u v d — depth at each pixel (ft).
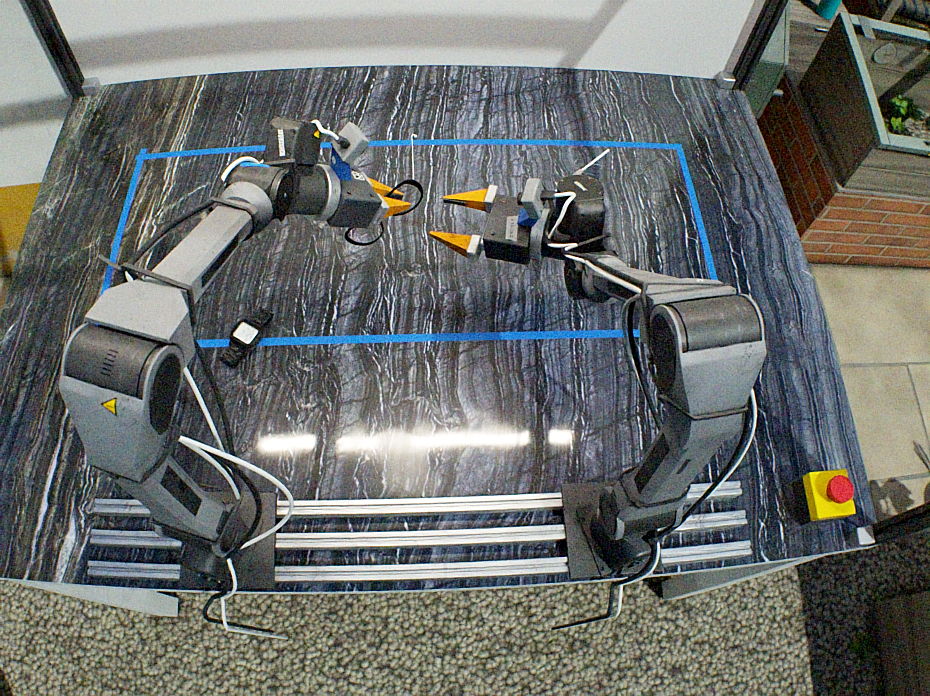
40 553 2.690
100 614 5.201
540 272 3.471
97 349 1.537
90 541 2.678
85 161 3.654
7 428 2.927
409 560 2.816
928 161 5.555
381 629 5.357
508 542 2.822
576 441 3.089
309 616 5.362
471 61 4.091
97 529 2.765
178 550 2.760
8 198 5.425
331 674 5.169
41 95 4.397
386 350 3.231
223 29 3.686
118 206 3.518
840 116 5.891
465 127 3.880
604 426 3.128
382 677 5.188
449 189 3.670
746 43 3.926
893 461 6.241
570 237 2.654
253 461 2.957
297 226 3.511
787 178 6.939
